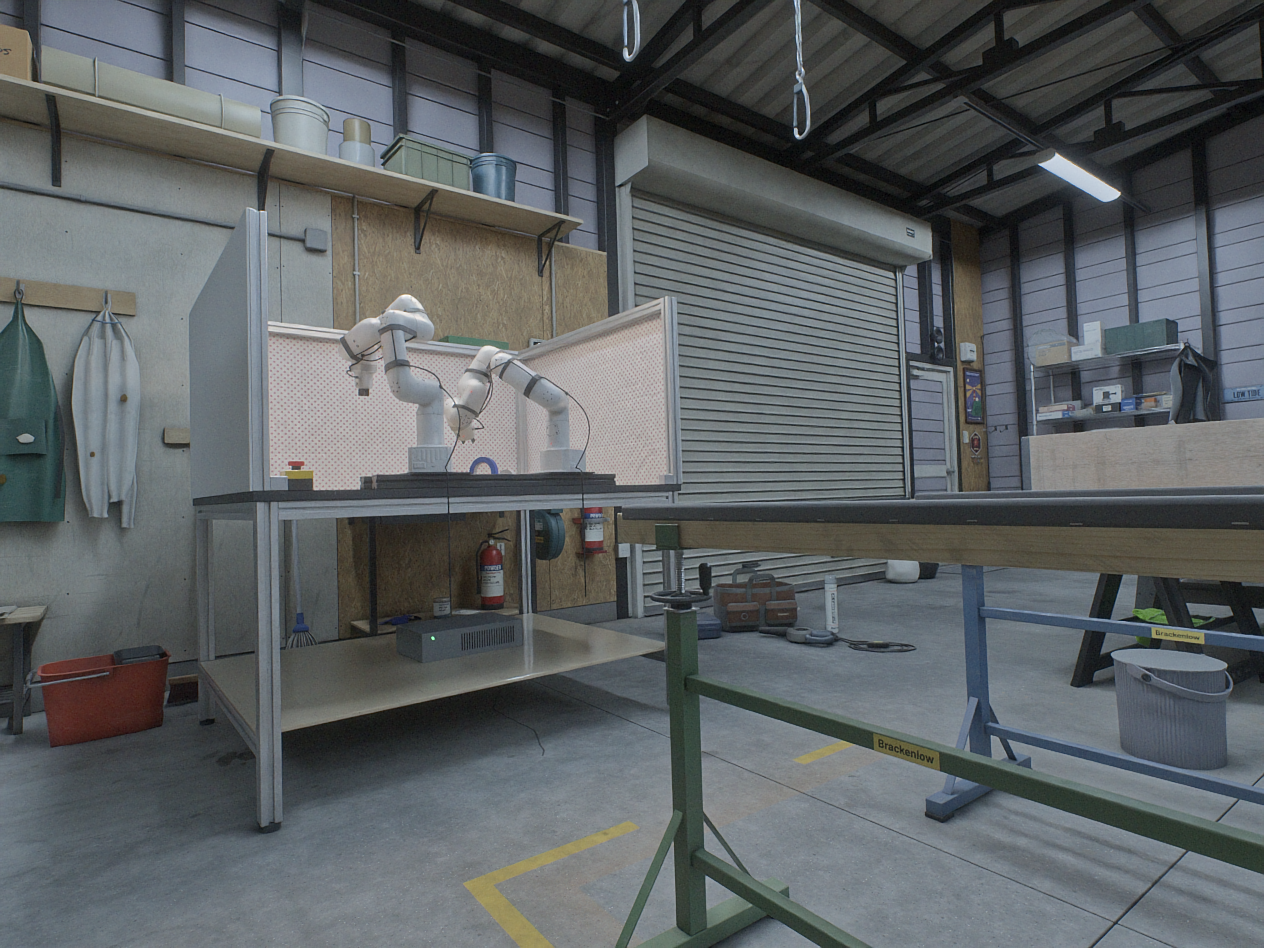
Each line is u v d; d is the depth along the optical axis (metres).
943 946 1.203
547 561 4.212
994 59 4.183
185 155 3.166
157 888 1.465
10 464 2.736
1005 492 1.726
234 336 1.852
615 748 2.199
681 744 1.195
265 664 1.708
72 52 3.033
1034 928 1.245
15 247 2.817
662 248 4.816
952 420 7.100
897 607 4.642
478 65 4.171
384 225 3.712
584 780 1.957
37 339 2.807
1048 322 7.054
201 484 2.377
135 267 3.053
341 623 3.497
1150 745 1.961
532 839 1.627
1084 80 5.213
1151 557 0.644
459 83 4.110
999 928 1.248
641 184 4.614
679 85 4.699
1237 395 5.856
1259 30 4.486
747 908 1.259
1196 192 5.995
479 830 1.679
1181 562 0.625
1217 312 5.974
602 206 4.607
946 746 0.836
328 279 3.530
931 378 6.966
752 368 5.299
